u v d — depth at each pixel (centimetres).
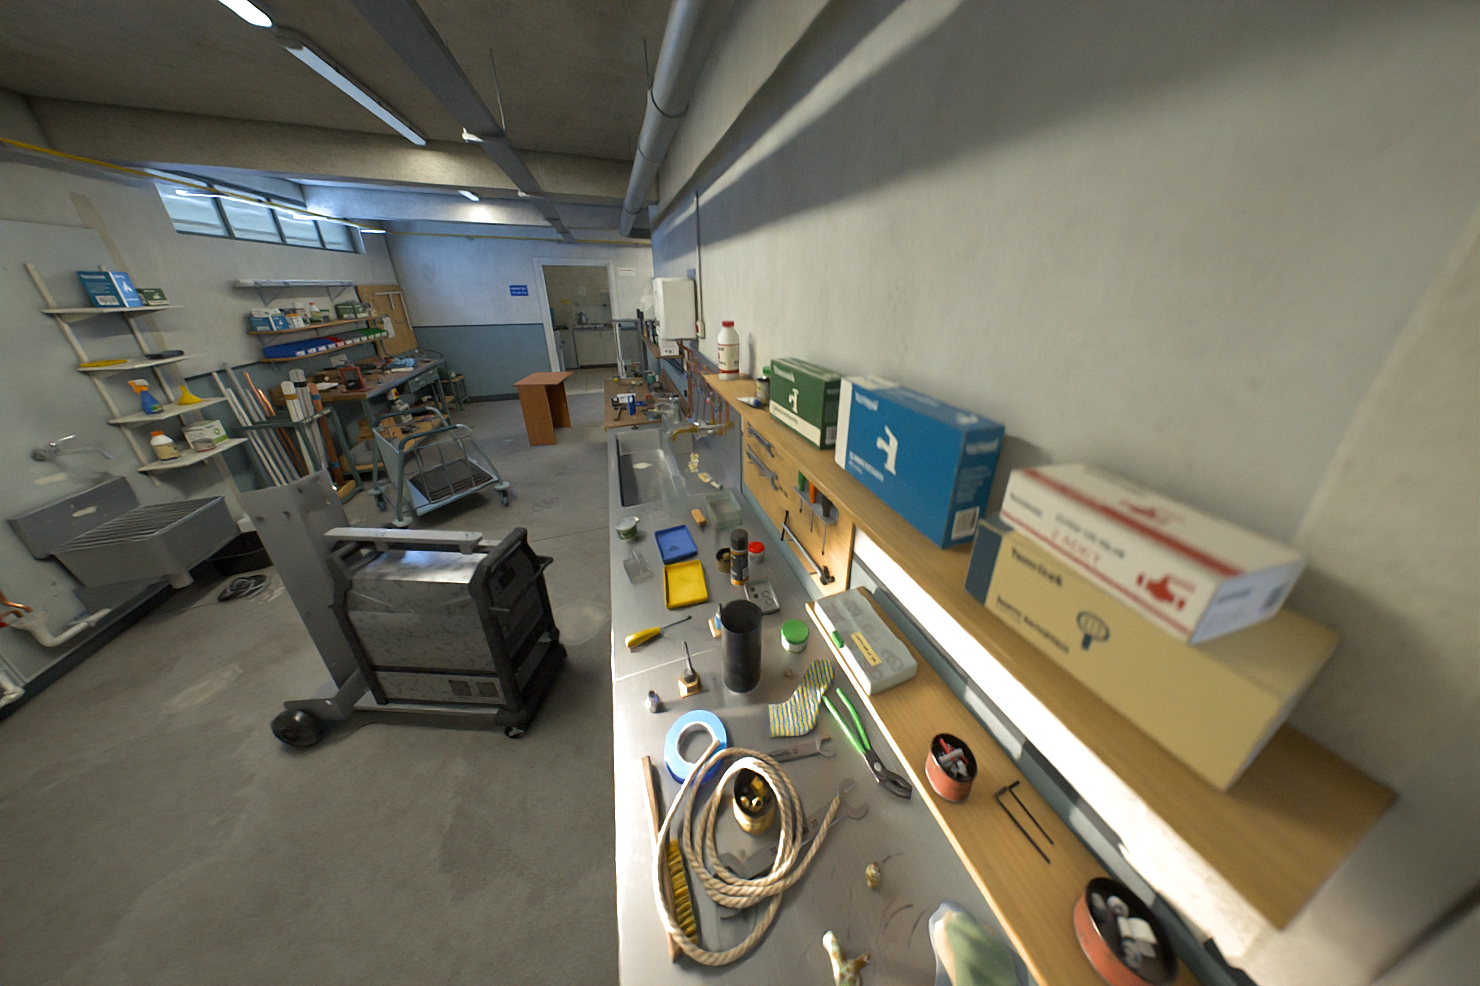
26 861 129.0
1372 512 27.9
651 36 148.3
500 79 180.7
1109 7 38.5
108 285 211.7
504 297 588.9
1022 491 40.5
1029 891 46.3
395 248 527.6
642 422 282.0
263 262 329.3
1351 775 29.3
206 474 262.8
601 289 855.4
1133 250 38.9
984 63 51.0
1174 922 42.1
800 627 107.1
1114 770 30.5
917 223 64.7
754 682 94.2
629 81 181.7
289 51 159.7
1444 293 24.7
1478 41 23.0
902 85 64.4
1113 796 46.4
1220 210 33.2
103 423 213.6
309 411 309.7
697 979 55.5
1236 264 32.7
